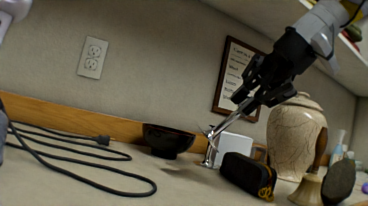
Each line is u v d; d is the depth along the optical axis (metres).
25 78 0.591
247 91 0.456
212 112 0.887
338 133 1.218
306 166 0.644
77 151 0.447
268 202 0.407
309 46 0.367
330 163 1.194
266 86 0.405
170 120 0.810
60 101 0.644
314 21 0.362
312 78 1.180
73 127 0.638
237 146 0.699
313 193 0.412
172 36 0.792
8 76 0.566
